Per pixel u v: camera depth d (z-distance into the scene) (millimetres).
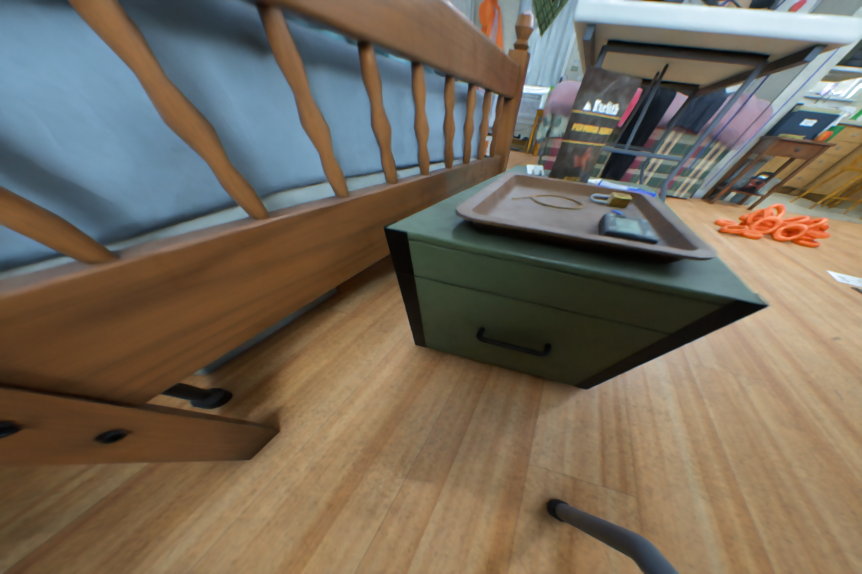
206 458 279
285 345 502
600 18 621
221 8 190
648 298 237
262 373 448
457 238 247
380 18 262
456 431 404
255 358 471
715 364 596
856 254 1475
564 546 308
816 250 1450
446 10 343
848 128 2794
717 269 257
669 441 430
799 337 724
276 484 325
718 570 306
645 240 257
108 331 177
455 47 394
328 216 310
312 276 326
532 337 360
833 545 339
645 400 492
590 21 632
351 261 384
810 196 3278
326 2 212
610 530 215
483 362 523
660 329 270
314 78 269
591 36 662
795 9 553
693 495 368
